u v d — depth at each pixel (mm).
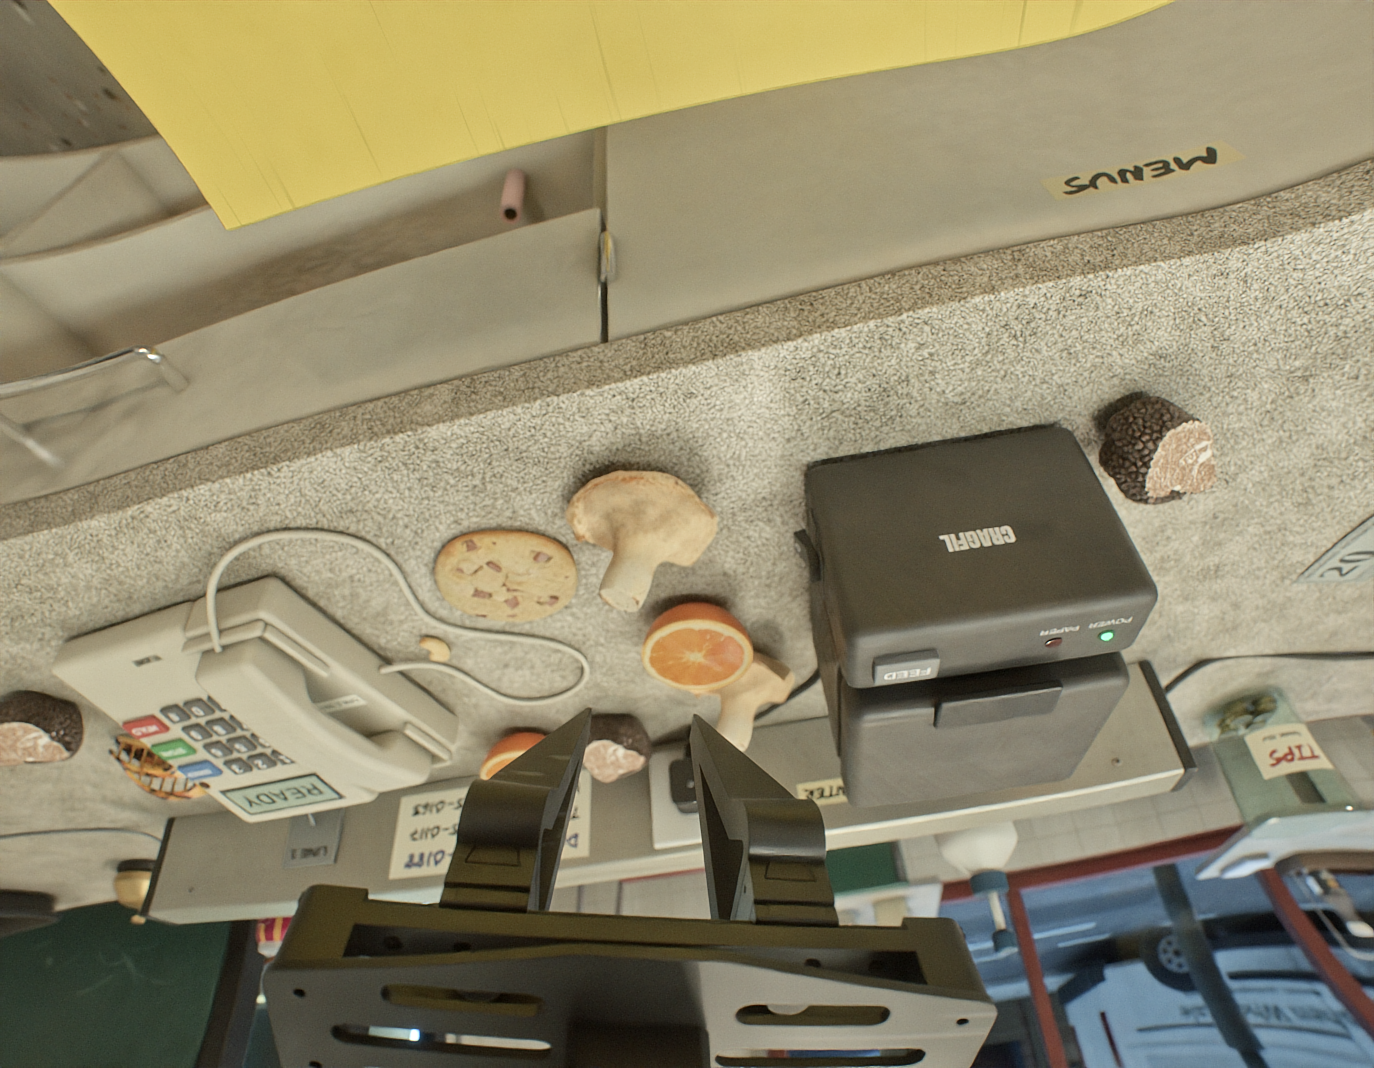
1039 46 498
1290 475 457
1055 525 364
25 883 915
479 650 551
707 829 225
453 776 723
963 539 367
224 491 407
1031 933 2589
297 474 402
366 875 684
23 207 1052
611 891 2959
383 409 401
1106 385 391
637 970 141
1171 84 429
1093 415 408
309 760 504
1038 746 424
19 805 726
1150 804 2679
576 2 259
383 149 295
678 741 693
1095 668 378
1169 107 415
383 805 724
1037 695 365
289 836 720
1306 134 368
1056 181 392
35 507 437
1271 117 384
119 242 781
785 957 162
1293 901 2438
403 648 542
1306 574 550
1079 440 423
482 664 567
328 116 282
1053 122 432
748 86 288
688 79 284
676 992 144
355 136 290
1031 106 449
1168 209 359
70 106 1063
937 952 164
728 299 393
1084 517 364
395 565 463
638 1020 147
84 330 861
